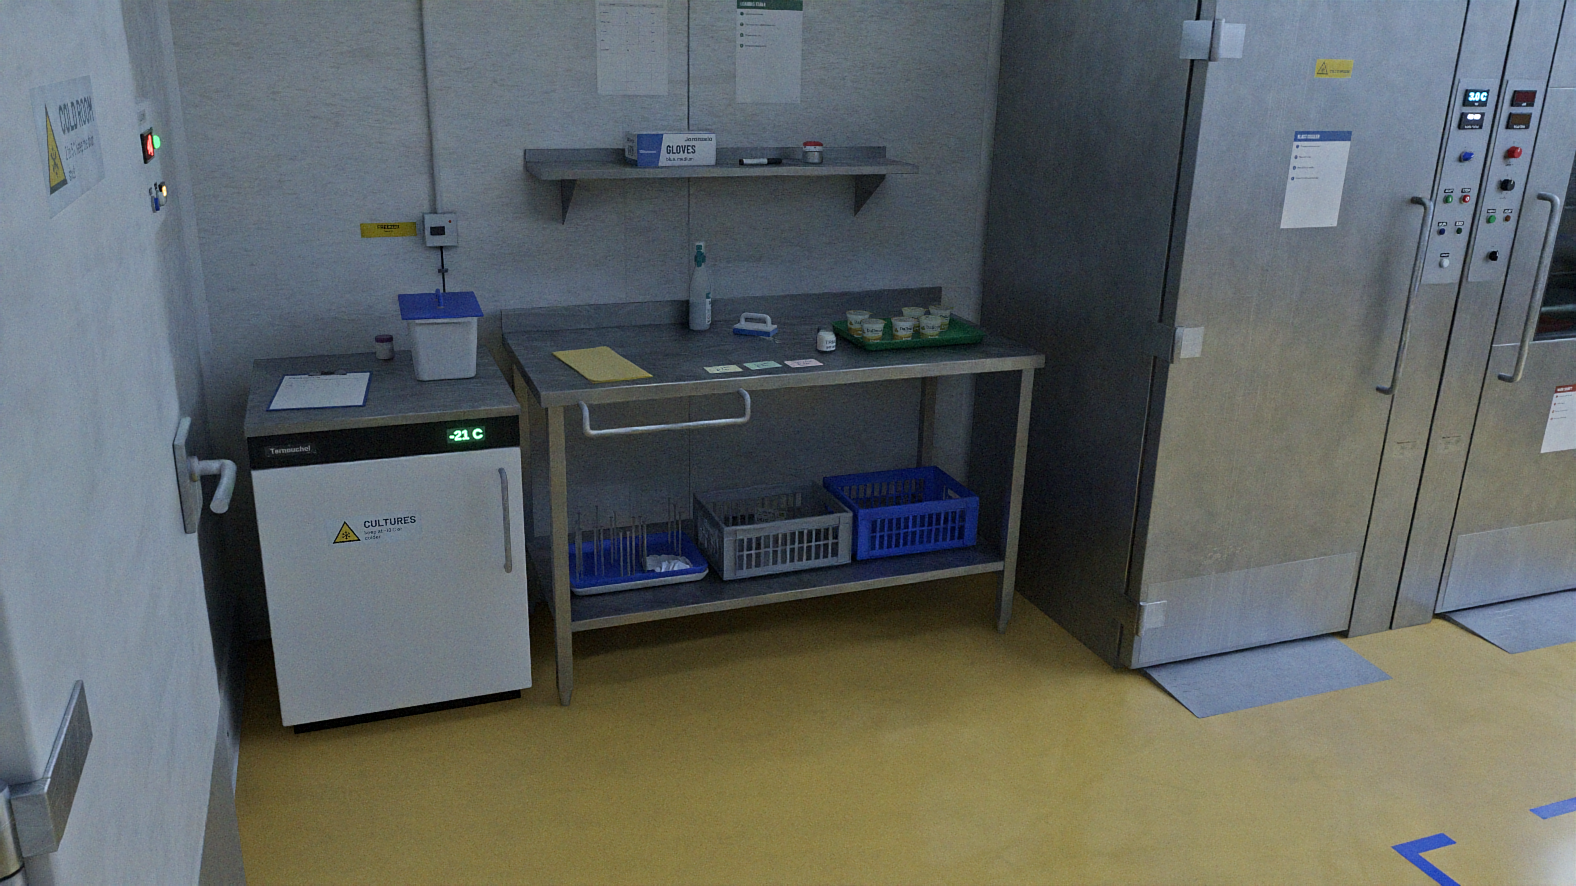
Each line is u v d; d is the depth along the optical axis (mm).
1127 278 3334
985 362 3397
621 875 2639
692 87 3590
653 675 3464
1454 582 3880
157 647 1525
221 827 1952
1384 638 3793
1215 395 3294
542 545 3700
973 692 3417
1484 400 3673
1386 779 3058
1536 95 3367
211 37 3116
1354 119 3173
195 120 3160
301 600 2942
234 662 3262
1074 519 3686
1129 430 3388
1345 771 3087
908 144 3891
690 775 3001
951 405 4252
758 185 3755
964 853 2738
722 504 3723
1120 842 2790
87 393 1252
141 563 1469
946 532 3845
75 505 1148
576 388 3013
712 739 3157
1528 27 3286
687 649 3616
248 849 2691
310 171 3294
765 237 3816
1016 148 3803
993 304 4022
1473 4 3196
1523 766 3129
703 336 3565
